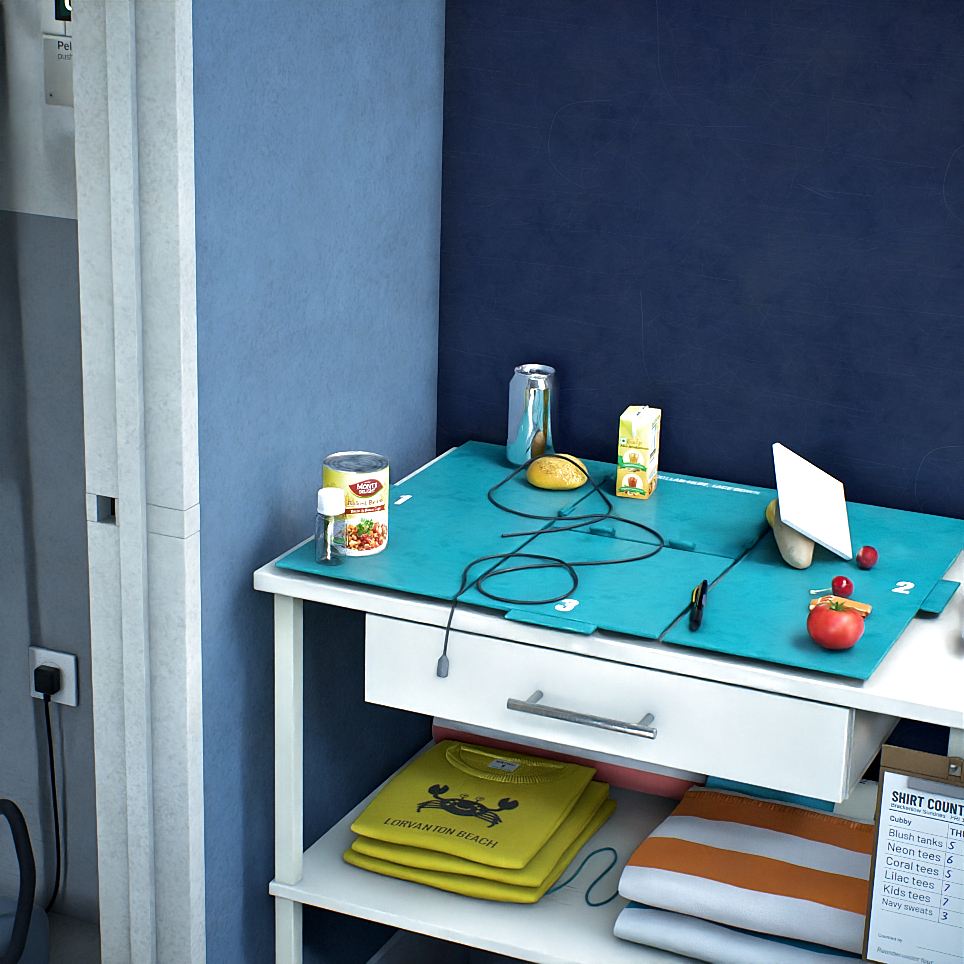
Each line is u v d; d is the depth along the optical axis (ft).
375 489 8.202
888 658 7.589
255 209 8.046
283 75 8.081
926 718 7.258
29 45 10.156
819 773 7.484
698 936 8.090
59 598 11.002
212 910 8.588
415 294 9.416
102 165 7.620
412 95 9.090
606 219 9.214
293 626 8.284
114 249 7.649
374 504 8.218
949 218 8.616
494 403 9.678
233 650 8.415
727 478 9.317
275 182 8.151
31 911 10.036
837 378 8.991
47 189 10.340
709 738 7.621
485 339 9.607
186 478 7.865
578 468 9.056
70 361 10.564
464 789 9.018
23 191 10.399
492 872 8.533
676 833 8.364
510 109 9.254
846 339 8.928
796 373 9.058
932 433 8.890
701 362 9.218
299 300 8.465
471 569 8.163
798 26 8.650
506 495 8.979
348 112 8.595
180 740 8.190
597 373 9.431
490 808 8.858
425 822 8.732
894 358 8.867
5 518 11.001
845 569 8.268
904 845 7.415
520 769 9.215
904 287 8.768
